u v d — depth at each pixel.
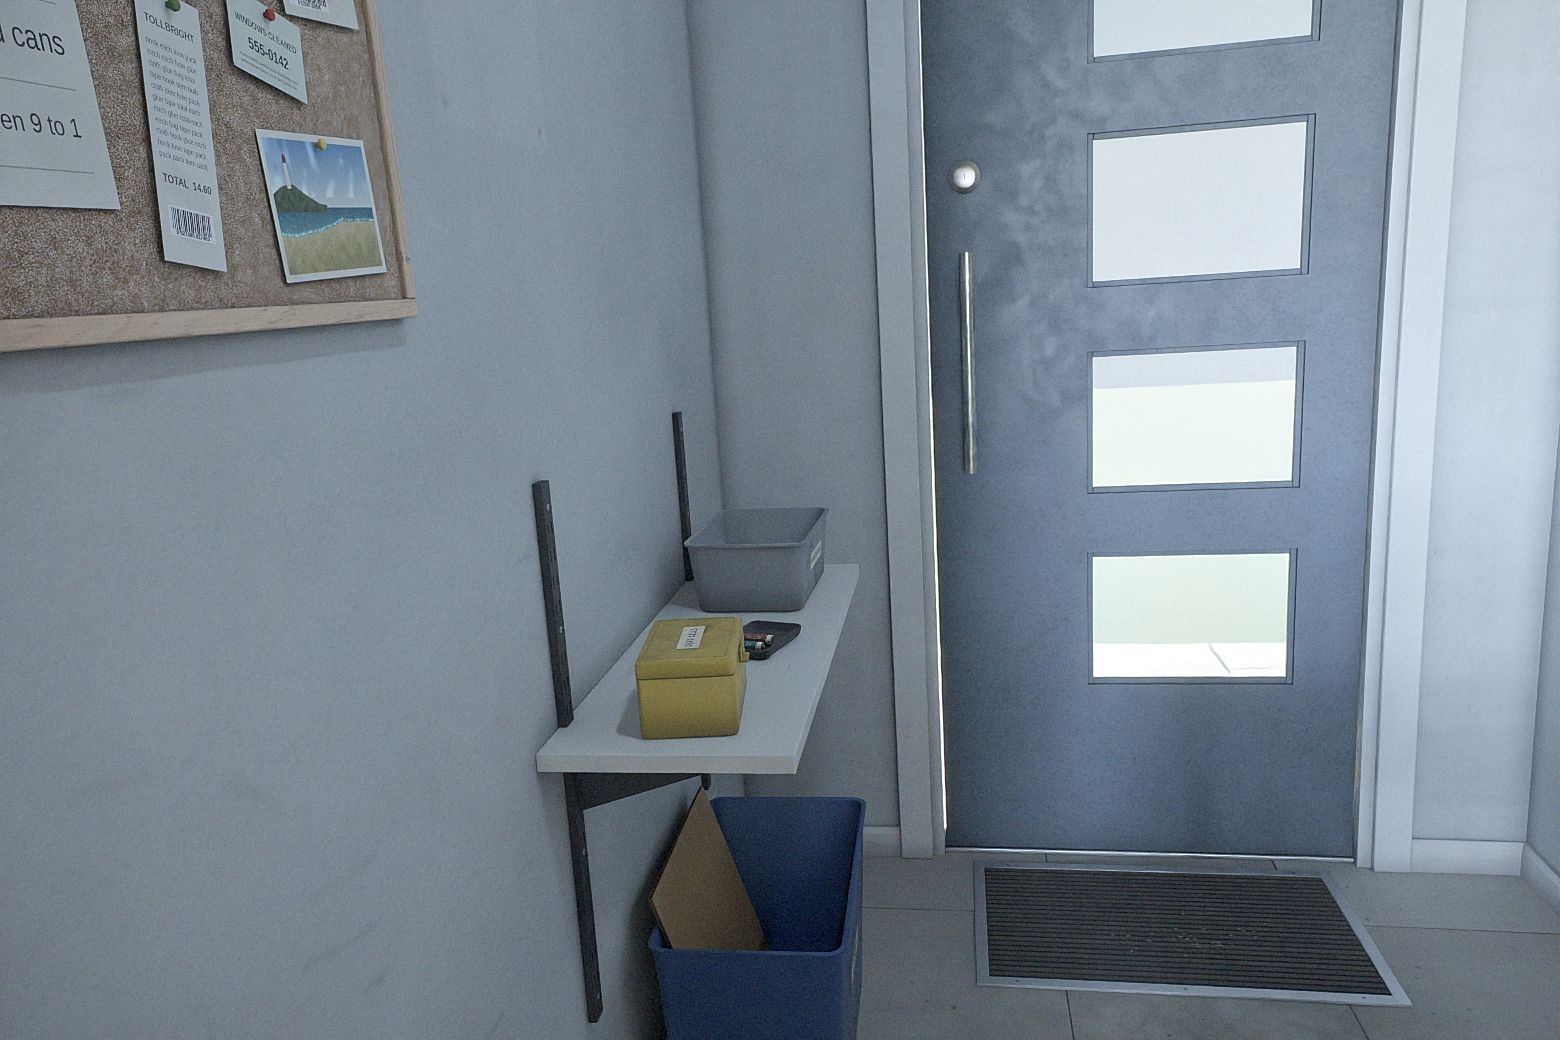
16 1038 0.598
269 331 0.823
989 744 2.391
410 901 1.005
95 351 0.660
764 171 2.184
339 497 0.907
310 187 0.856
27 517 0.610
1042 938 2.113
